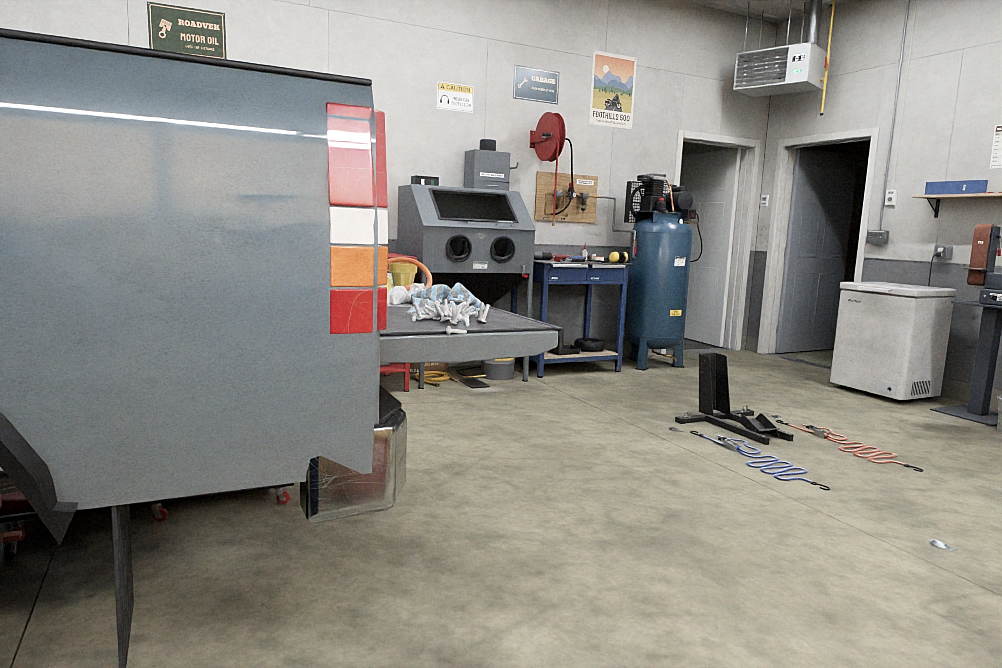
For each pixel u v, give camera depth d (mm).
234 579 2092
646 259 5463
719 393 4234
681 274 5466
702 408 4178
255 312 1168
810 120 6030
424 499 2763
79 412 1077
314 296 1208
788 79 5540
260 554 2255
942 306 4741
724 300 6787
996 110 4658
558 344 1663
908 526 2698
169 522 2460
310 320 1212
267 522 2494
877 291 4799
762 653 1831
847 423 4195
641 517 2676
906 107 5232
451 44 4973
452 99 5039
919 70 5133
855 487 3103
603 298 5932
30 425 1051
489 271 4705
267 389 1201
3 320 1010
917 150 5164
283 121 1167
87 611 1893
